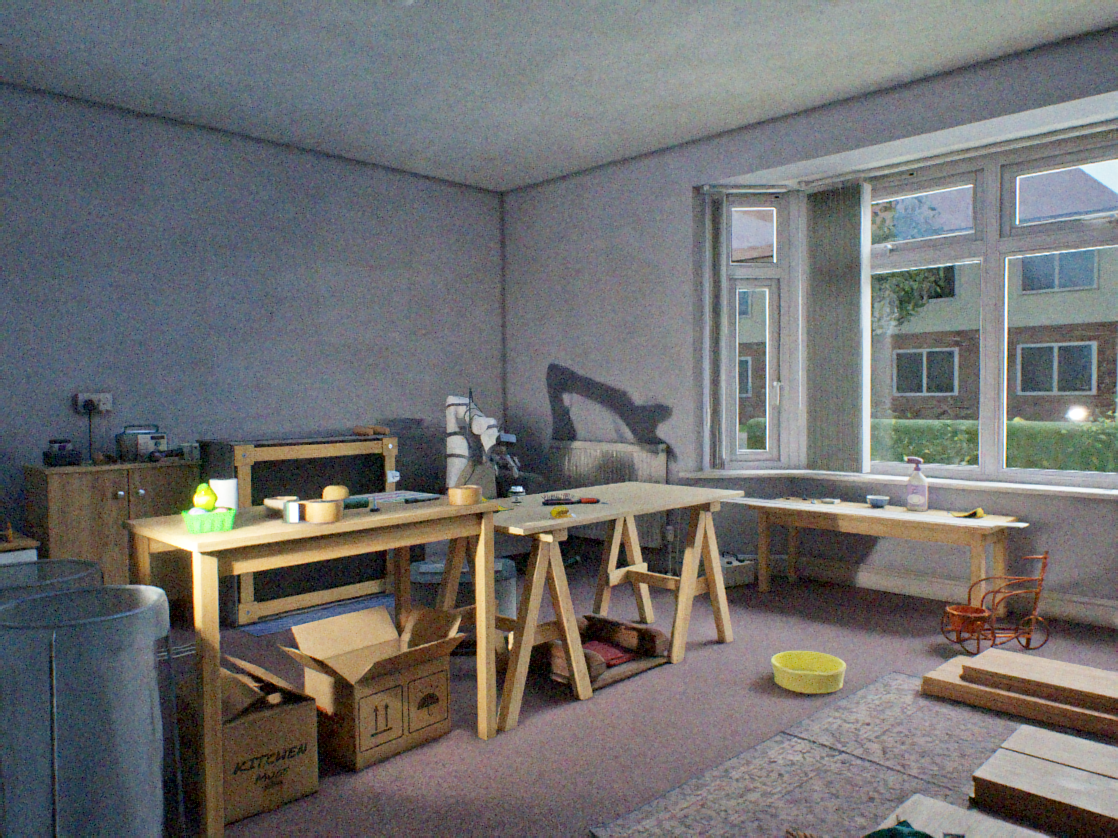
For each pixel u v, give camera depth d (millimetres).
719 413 4629
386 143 4568
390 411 5097
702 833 1937
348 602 4122
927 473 4245
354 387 4913
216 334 4322
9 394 3670
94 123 3893
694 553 3250
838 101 3979
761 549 4288
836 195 4400
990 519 3706
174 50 3316
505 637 3337
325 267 4763
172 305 4161
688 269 4631
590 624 3360
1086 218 3678
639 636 3180
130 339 4023
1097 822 1880
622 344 4991
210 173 4284
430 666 2478
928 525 3649
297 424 4657
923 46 3354
